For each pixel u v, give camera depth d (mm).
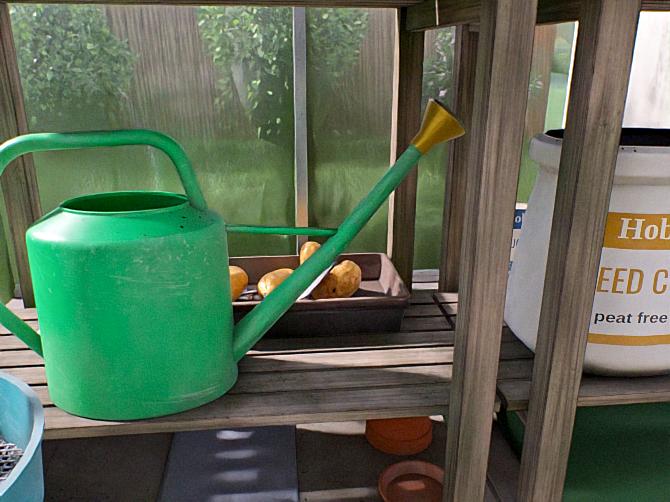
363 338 962
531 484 790
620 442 1089
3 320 768
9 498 410
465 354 706
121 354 712
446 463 801
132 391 729
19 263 1063
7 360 887
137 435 1110
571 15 667
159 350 721
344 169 1198
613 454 1057
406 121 1056
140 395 732
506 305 947
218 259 747
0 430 557
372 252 1264
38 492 465
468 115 1065
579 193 653
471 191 665
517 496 838
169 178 1165
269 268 1134
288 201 1207
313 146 1176
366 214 773
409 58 1021
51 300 705
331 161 1190
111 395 729
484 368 715
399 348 937
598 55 605
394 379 840
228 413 759
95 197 781
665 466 1024
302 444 1088
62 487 976
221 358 782
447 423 824
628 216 768
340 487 980
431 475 997
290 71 1124
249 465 1024
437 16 813
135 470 1017
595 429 1120
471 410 733
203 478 992
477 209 648
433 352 918
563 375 731
